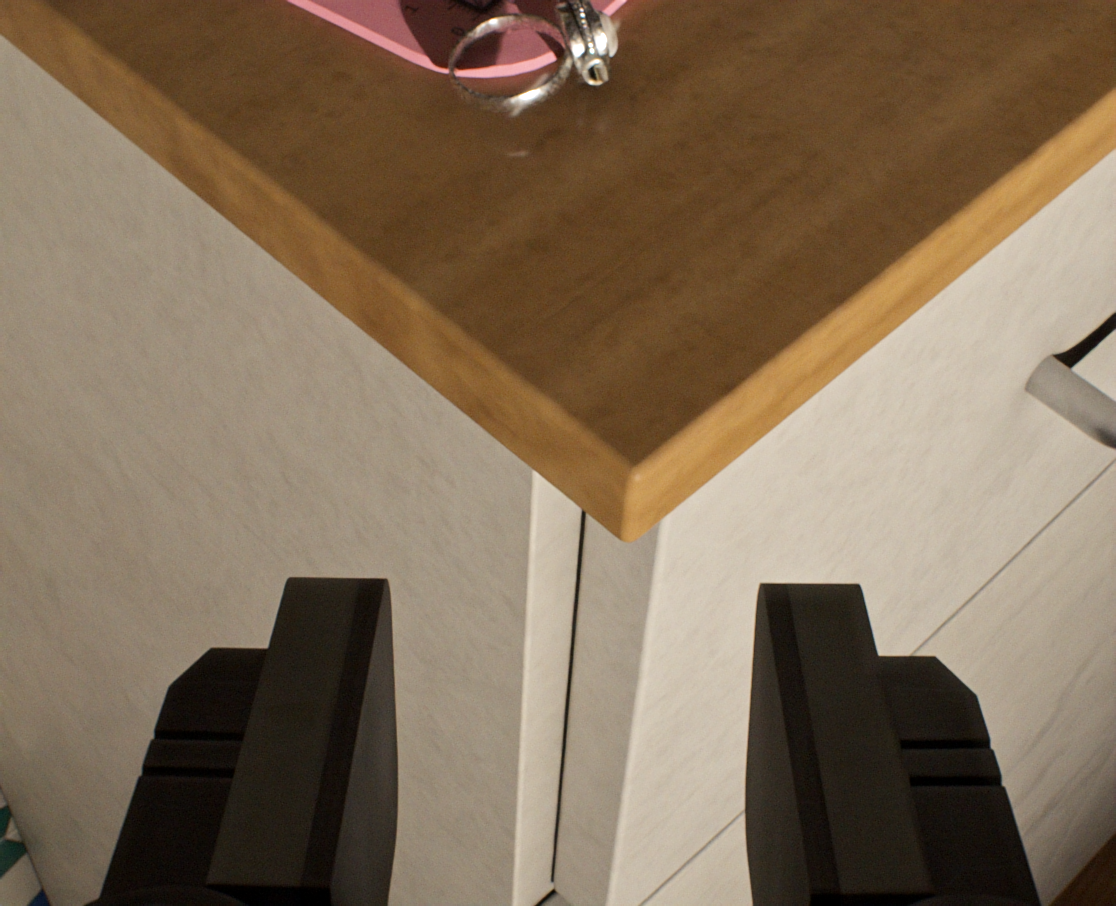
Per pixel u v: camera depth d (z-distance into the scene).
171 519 0.481
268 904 0.105
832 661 0.125
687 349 0.294
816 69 0.333
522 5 0.336
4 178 0.432
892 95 0.330
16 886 1.003
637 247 0.306
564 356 0.292
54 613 0.626
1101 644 0.733
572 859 0.449
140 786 0.119
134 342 0.430
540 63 0.329
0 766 0.873
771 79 0.331
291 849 0.107
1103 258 0.425
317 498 0.403
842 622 0.130
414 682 0.424
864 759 0.115
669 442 0.283
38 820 0.881
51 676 0.684
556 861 0.457
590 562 0.357
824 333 0.299
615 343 0.294
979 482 0.460
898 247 0.308
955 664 0.561
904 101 0.329
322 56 0.330
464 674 0.400
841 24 0.340
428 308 0.297
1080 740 0.849
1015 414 0.447
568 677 0.395
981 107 0.329
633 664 0.368
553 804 0.437
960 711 0.127
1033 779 0.815
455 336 0.294
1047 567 0.574
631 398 0.288
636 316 0.297
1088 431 0.432
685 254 0.305
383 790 0.134
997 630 0.576
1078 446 0.512
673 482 0.290
